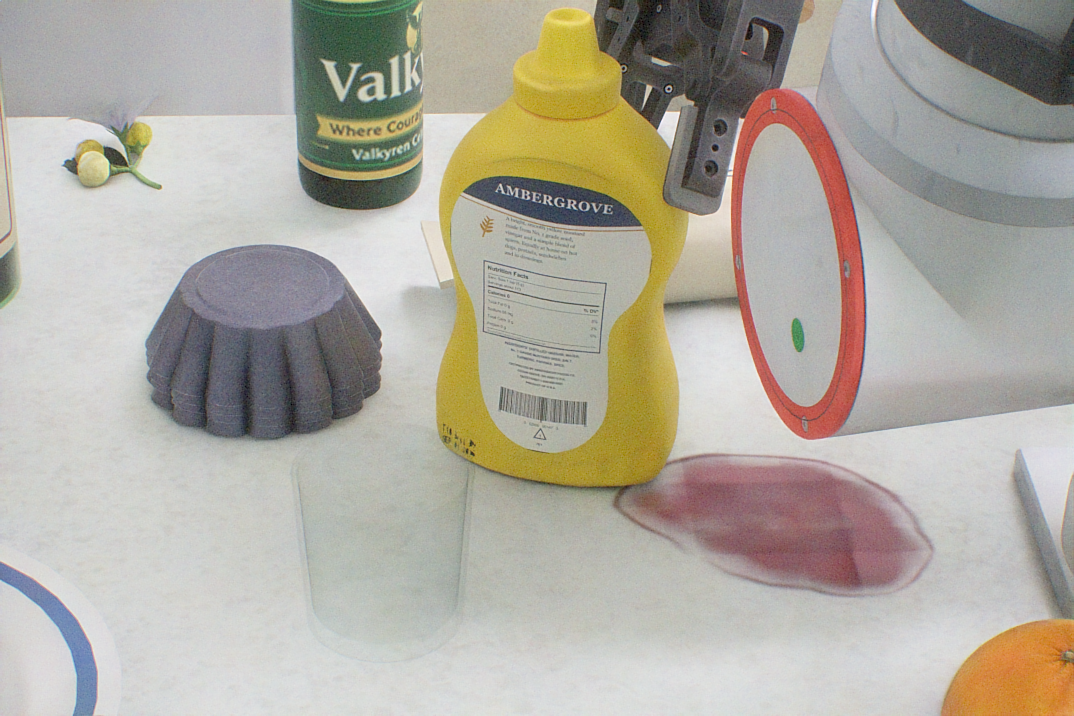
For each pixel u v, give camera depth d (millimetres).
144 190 1264
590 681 944
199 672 945
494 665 951
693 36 990
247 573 997
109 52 2325
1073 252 808
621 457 1038
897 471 1065
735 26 965
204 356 1071
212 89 2349
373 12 1196
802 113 839
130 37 2319
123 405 1098
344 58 1207
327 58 1209
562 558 1009
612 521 1031
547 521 1030
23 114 2351
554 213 988
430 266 1205
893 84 797
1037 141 783
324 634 966
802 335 864
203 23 2315
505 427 1041
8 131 1317
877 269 815
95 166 1257
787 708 933
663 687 942
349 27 1198
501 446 1045
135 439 1076
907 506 1043
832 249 828
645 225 988
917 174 794
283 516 1030
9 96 2342
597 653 958
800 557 1011
